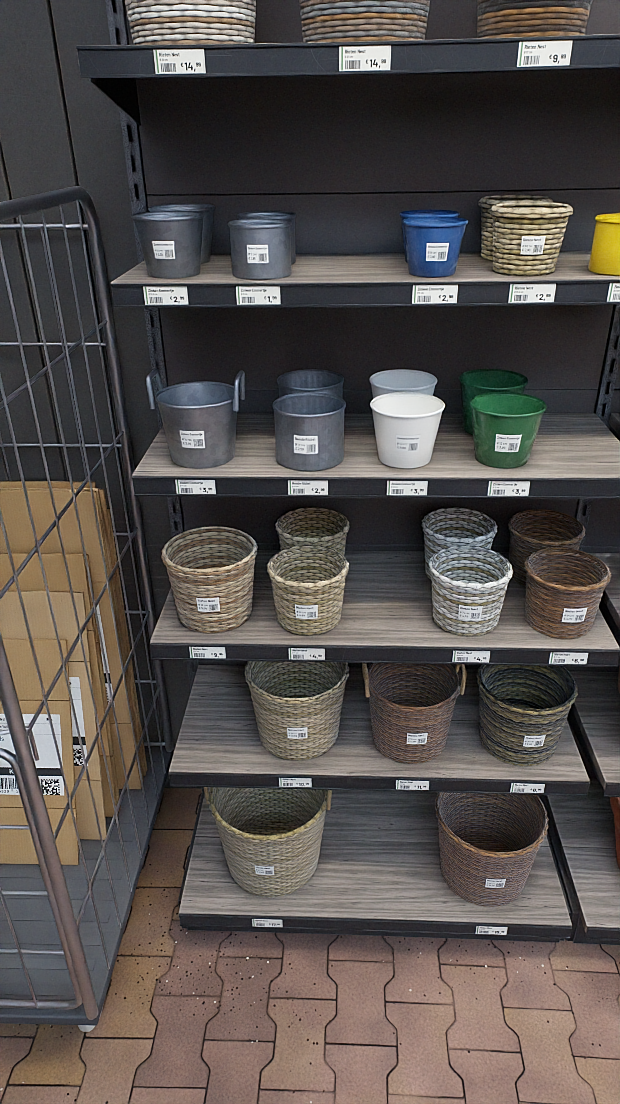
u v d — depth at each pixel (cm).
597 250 128.6
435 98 142.7
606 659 153.8
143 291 129.4
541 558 161.7
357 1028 178.6
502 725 170.5
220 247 157.1
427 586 174.7
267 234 126.5
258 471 143.6
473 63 111.6
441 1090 167.3
